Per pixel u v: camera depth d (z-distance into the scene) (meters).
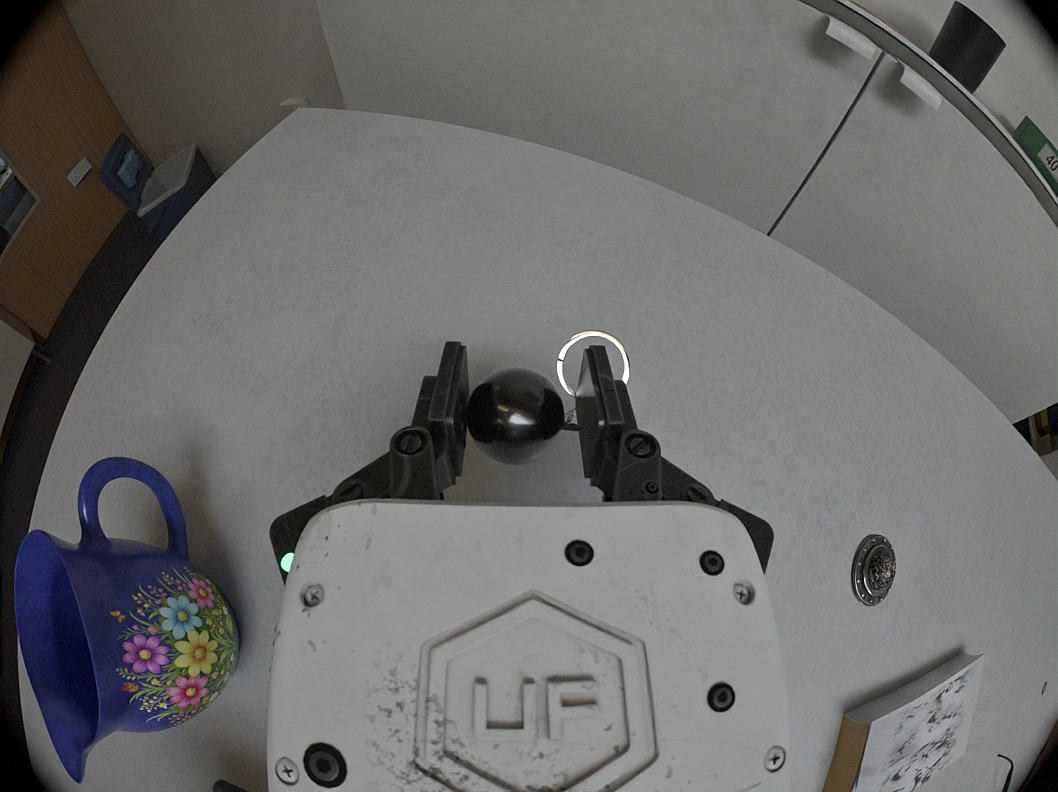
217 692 0.117
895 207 0.261
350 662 0.052
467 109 0.399
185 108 0.871
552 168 0.291
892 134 0.204
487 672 0.054
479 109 0.394
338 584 0.062
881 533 0.196
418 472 0.099
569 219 0.270
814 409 0.226
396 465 0.100
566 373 0.227
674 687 0.052
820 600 0.182
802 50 0.192
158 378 0.215
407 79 0.375
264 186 0.284
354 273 0.248
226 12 0.484
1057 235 0.120
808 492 0.206
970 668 0.125
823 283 0.266
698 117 0.305
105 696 0.051
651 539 0.073
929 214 0.238
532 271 0.251
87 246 1.127
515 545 0.071
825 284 0.266
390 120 0.317
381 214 0.268
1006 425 0.231
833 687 0.160
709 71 0.256
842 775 0.120
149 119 0.953
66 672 0.058
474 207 0.271
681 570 0.068
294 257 0.253
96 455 0.188
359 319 0.235
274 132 0.320
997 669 0.134
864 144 0.231
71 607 0.086
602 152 0.394
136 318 0.233
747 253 0.269
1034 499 0.199
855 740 0.129
